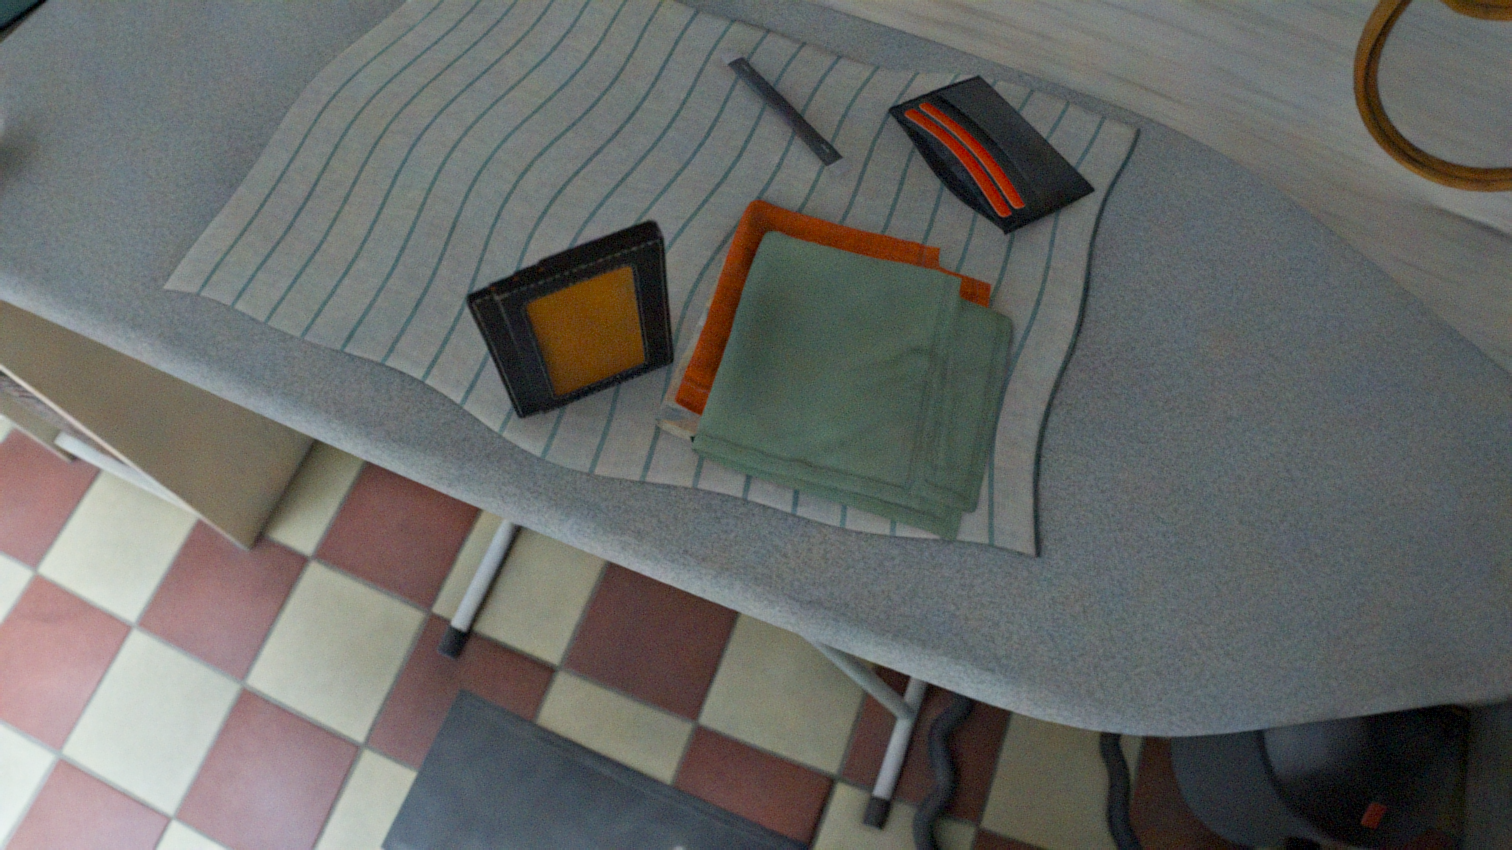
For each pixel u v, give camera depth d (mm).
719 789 1173
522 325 346
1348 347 472
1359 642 398
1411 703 393
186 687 1163
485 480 403
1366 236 640
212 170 467
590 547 404
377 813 1120
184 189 460
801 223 465
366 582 1255
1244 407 449
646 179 480
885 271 449
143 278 434
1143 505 421
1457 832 1198
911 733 1222
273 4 526
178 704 1152
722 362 412
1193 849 1173
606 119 497
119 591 1210
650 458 411
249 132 480
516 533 1302
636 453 412
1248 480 431
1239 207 509
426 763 1151
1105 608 398
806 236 461
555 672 1225
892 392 421
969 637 388
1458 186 495
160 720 1140
